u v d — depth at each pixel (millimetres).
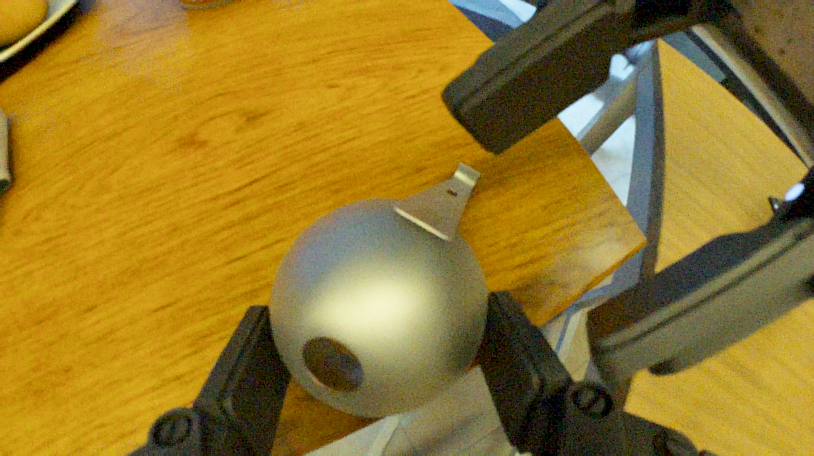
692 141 235
